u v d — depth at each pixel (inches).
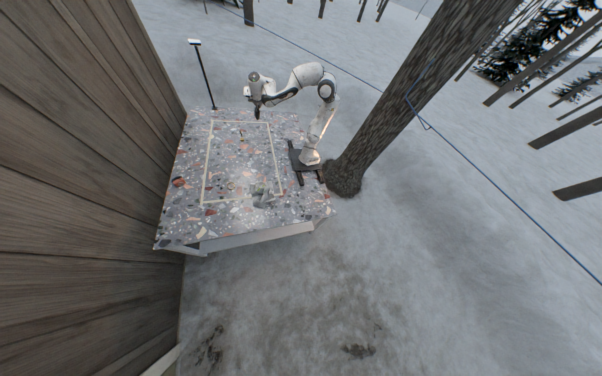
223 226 35.78
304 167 51.34
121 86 33.05
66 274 19.79
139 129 37.80
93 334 21.76
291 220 41.22
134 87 37.48
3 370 13.77
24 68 18.01
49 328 17.20
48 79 20.34
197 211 36.12
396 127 55.00
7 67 16.60
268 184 45.17
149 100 43.13
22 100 17.56
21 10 18.14
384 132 57.38
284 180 48.28
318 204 46.43
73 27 24.01
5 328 14.17
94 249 23.58
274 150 54.80
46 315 17.29
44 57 20.09
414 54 40.34
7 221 15.44
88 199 23.75
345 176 83.63
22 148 17.20
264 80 32.48
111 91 30.59
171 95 56.93
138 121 37.73
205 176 41.92
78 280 21.03
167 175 48.28
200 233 33.62
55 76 21.18
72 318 19.49
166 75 54.58
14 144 16.60
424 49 37.89
